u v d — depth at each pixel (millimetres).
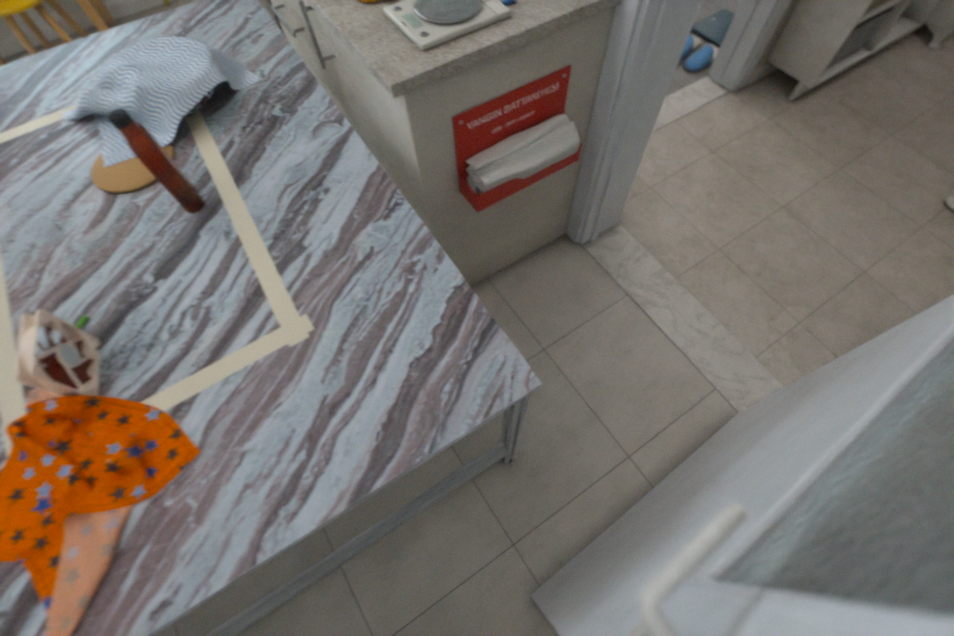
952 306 690
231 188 953
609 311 1634
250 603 1226
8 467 688
